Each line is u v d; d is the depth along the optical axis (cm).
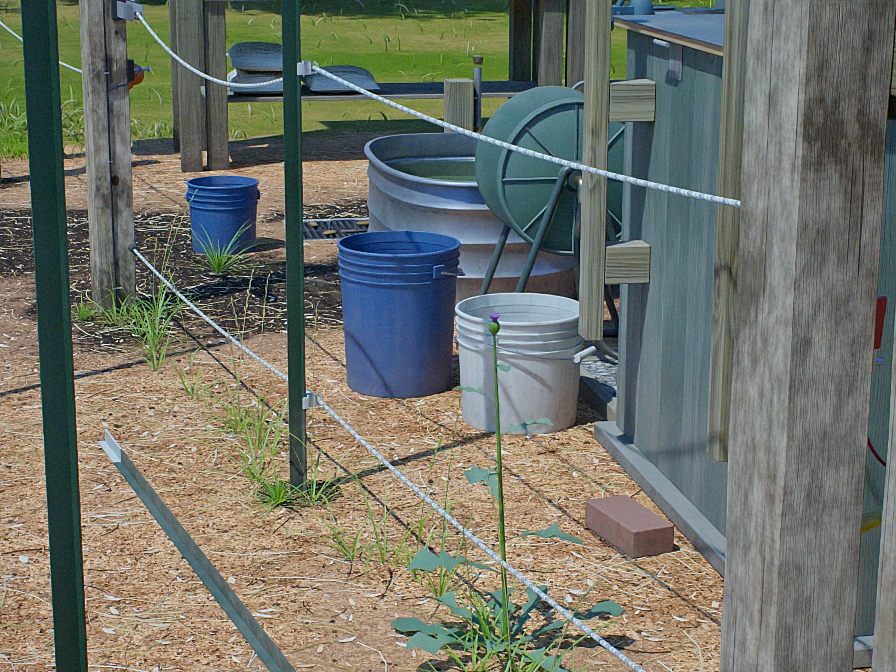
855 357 193.2
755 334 195.3
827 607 199.6
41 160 191.3
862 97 186.0
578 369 419.9
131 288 524.5
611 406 421.9
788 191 186.8
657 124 369.2
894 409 173.2
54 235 193.8
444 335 444.5
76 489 199.8
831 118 185.1
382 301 436.1
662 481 371.5
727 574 205.5
